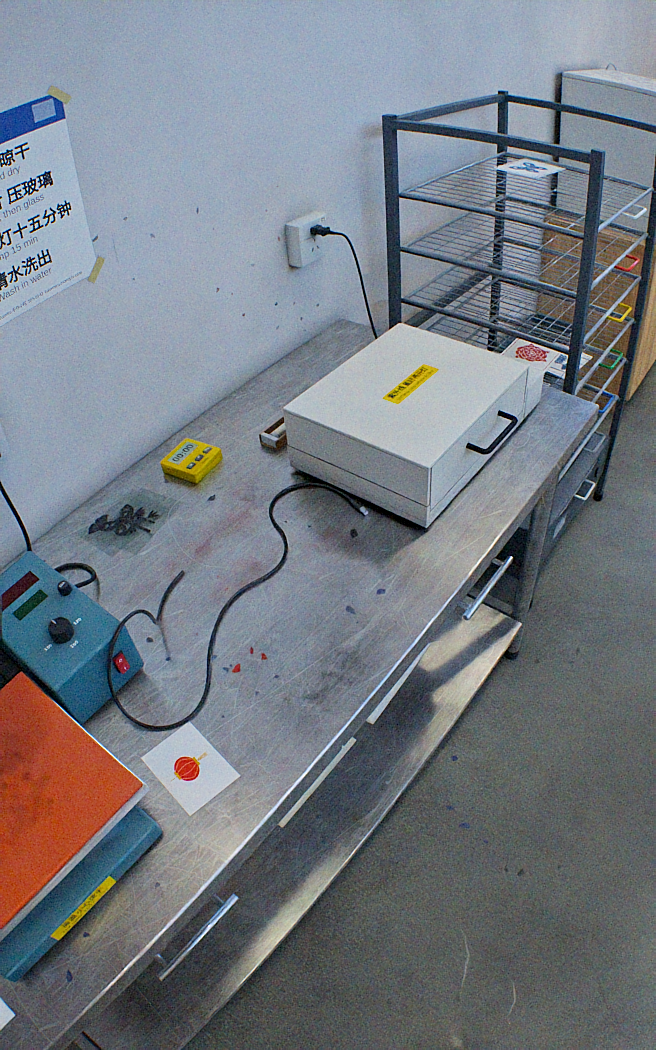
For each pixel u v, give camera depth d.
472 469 1.046
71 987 0.563
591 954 1.213
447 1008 1.166
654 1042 1.037
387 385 1.046
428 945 1.272
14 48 0.609
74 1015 0.540
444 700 1.508
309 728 0.786
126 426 1.103
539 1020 1.121
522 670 1.744
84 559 0.995
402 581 0.934
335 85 1.103
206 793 0.730
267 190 1.113
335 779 1.389
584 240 1.116
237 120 0.975
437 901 1.342
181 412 1.197
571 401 1.209
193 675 0.844
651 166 1.800
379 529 1.005
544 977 1.191
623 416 2.485
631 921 1.253
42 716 0.699
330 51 1.043
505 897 1.334
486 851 1.415
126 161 0.855
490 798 1.505
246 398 1.262
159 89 0.825
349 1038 1.130
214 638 0.883
